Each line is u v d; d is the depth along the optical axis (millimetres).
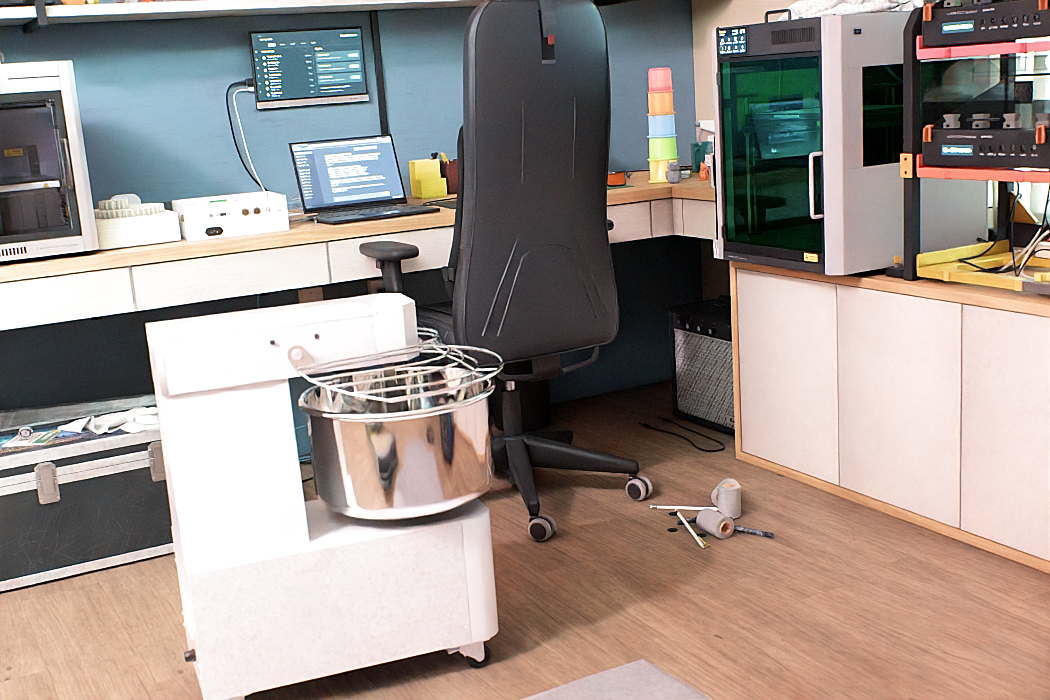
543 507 3385
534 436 3428
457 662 2516
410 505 2316
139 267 3075
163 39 3631
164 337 2198
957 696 2246
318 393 2521
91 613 2890
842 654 2434
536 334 3127
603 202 3165
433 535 2381
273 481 2301
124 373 3734
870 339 3114
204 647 2262
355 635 2362
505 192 2996
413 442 2293
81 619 2860
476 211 2997
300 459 3990
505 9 2880
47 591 3042
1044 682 2274
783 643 2498
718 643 2518
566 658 2500
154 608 2893
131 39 3590
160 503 3190
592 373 4505
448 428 2317
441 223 3424
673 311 4049
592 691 2349
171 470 2241
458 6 4015
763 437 3563
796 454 3444
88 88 3558
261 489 2295
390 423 2280
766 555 2948
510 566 2992
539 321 3123
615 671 2421
